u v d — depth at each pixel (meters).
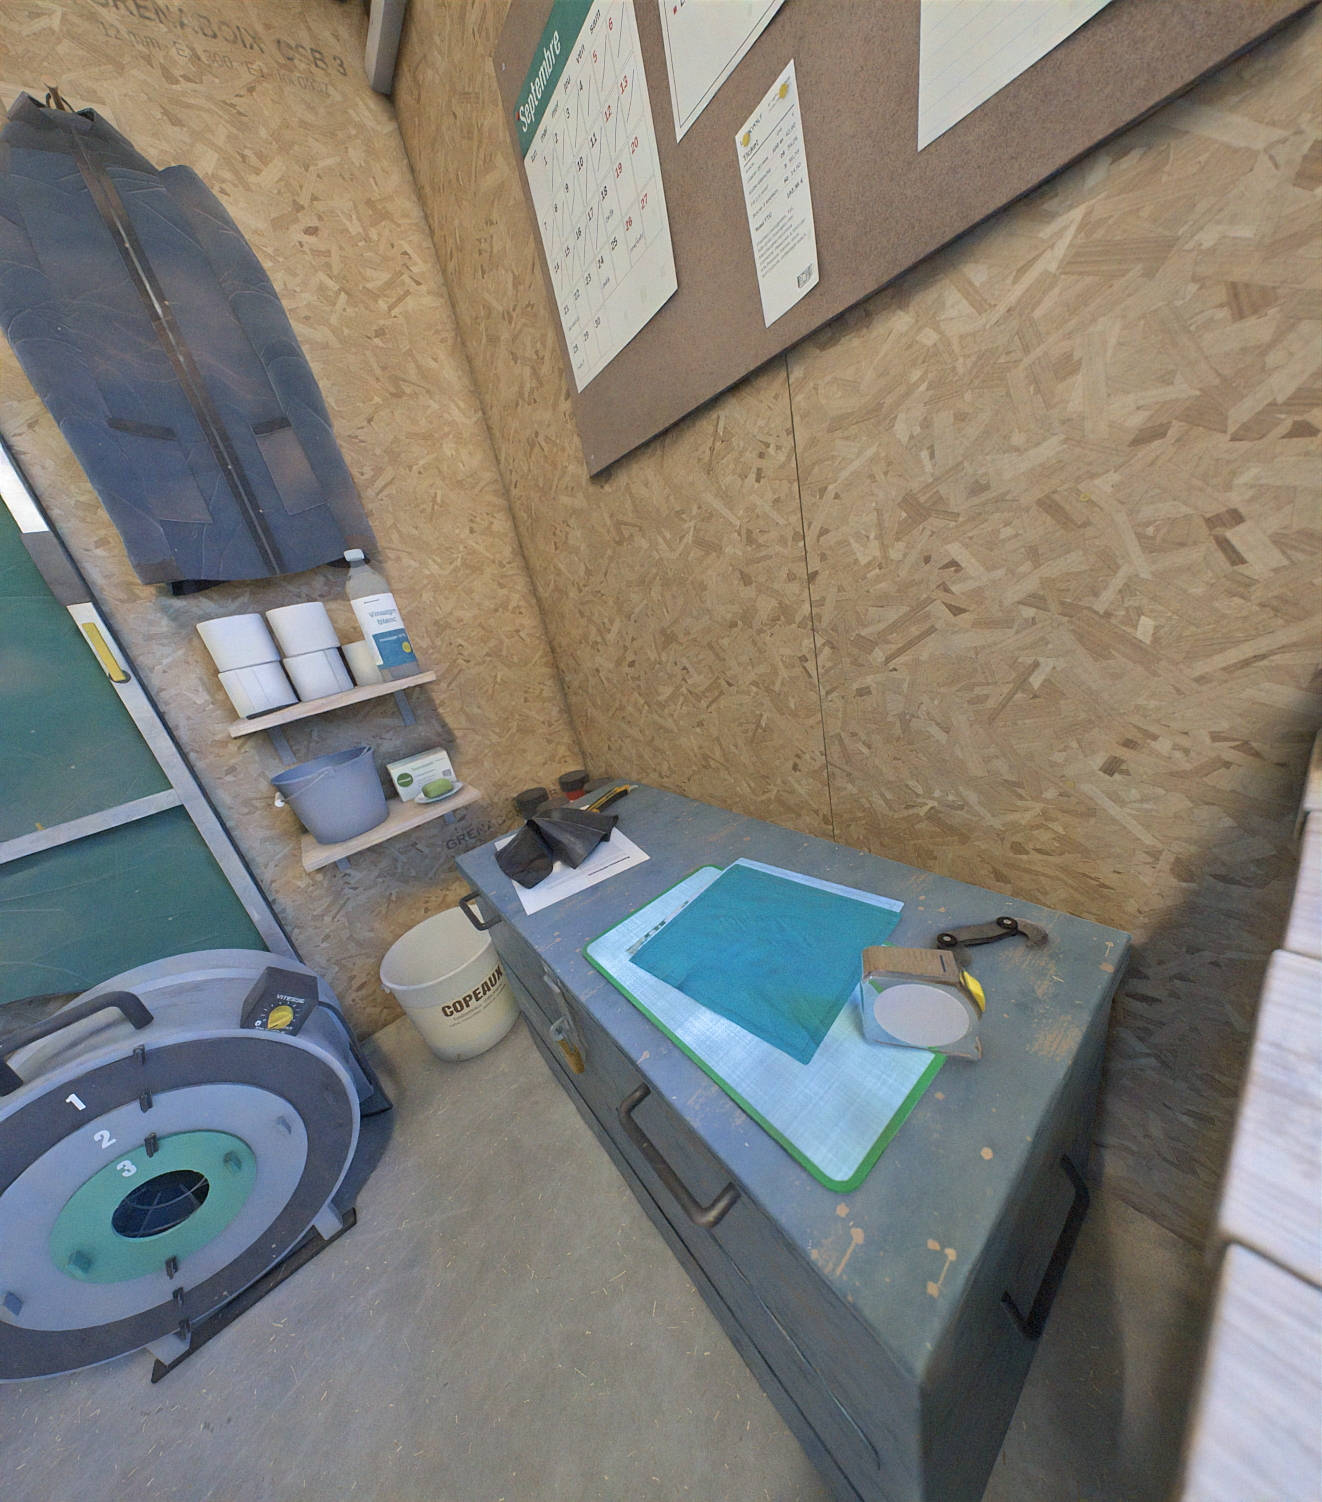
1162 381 0.395
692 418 0.760
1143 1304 0.605
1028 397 0.459
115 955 0.910
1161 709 0.469
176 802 0.916
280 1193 0.795
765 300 0.594
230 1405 0.709
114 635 0.857
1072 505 0.463
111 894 0.900
